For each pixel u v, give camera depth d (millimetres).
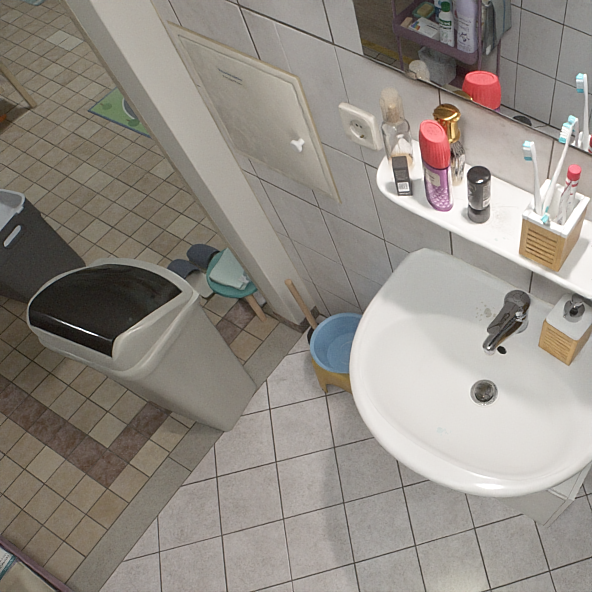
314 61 855
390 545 1694
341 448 1811
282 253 1641
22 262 1709
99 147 2277
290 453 1789
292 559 1650
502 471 1040
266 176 1286
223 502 1703
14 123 2304
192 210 2172
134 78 983
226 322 1971
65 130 2305
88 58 2512
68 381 1822
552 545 1737
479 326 1128
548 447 1098
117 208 2147
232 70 975
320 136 1029
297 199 1308
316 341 1657
